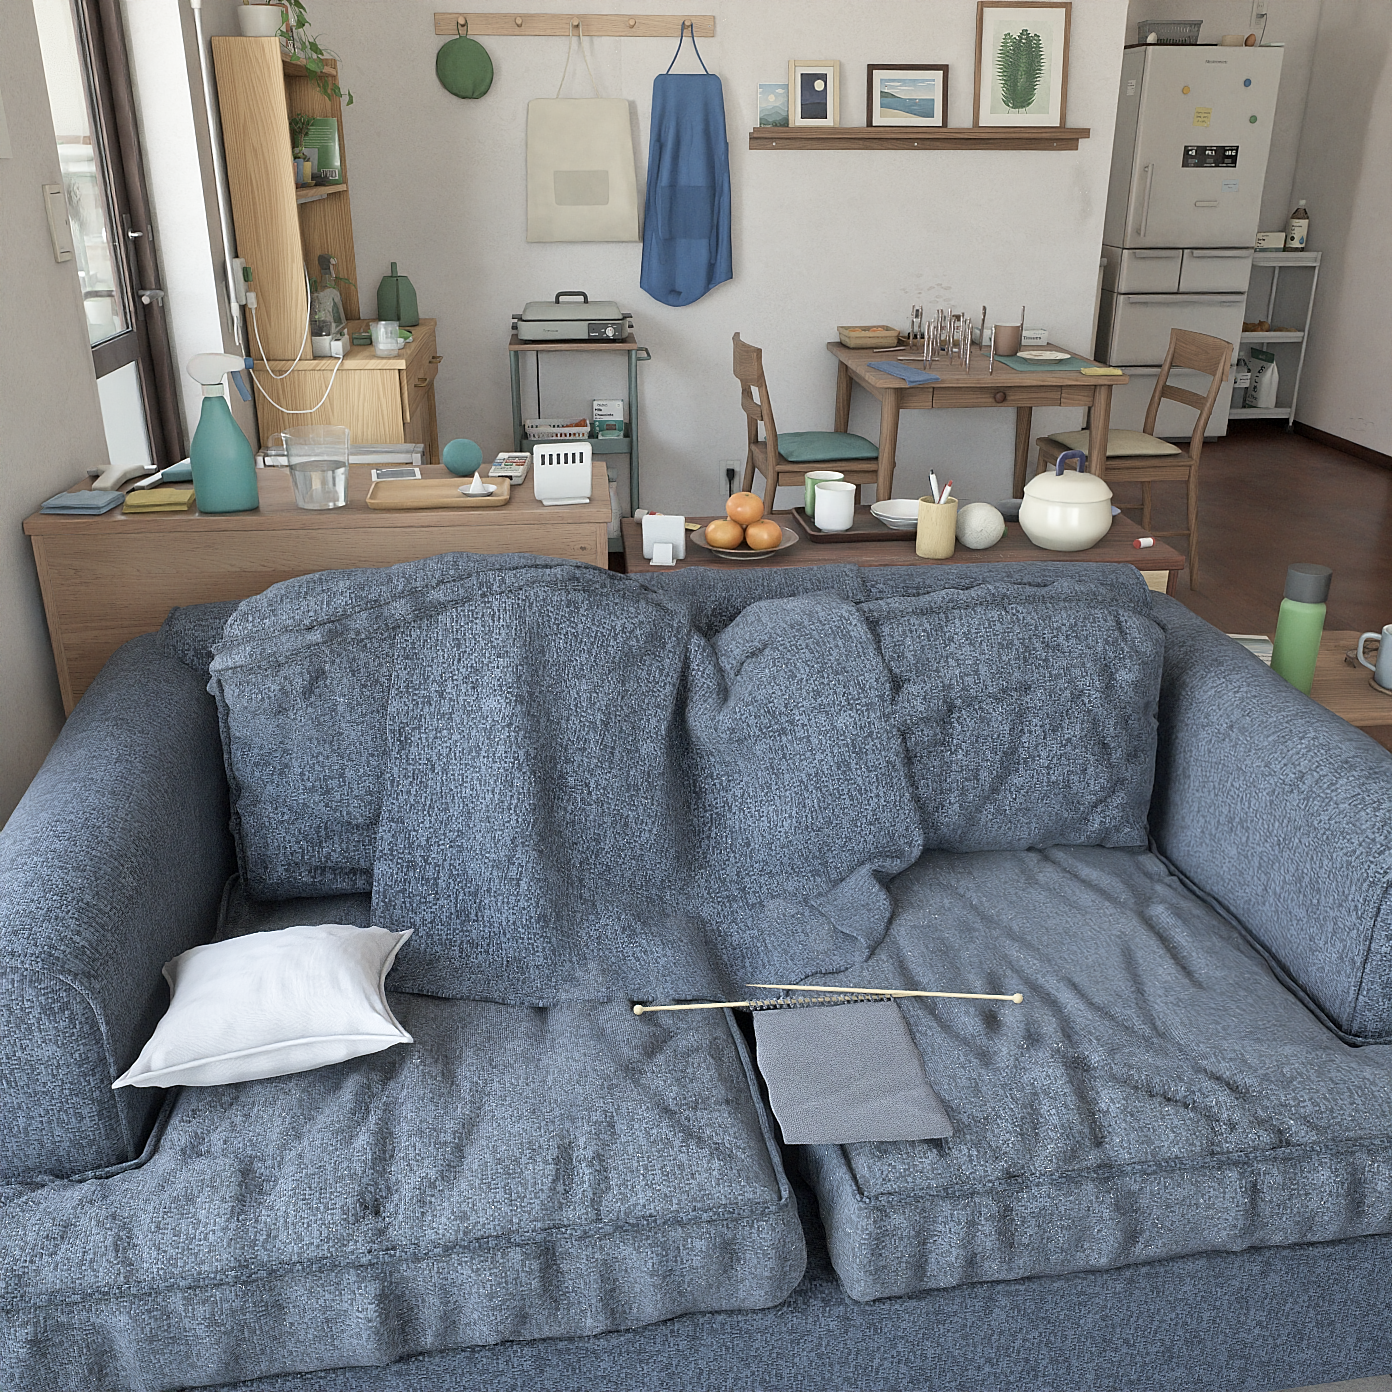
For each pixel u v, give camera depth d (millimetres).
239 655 1544
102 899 1309
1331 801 1515
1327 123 6316
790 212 4365
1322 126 6358
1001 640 1688
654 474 4653
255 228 3372
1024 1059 1373
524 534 2078
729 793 1726
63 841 1351
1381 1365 1477
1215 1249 1329
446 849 1592
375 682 1590
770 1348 1319
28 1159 1260
